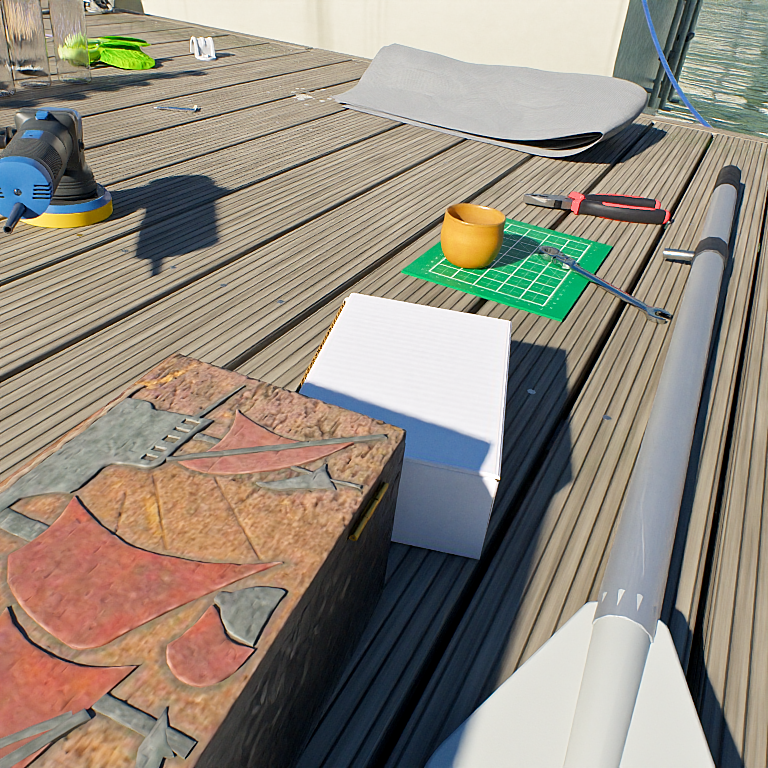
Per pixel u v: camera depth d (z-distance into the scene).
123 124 1.128
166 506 0.281
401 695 0.356
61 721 0.204
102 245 0.762
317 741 0.331
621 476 0.518
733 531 0.481
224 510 0.282
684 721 0.330
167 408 0.334
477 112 1.332
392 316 0.542
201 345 0.606
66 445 0.302
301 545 0.271
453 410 0.446
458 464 0.403
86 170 0.787
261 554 0.265
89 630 0.230
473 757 0.318
